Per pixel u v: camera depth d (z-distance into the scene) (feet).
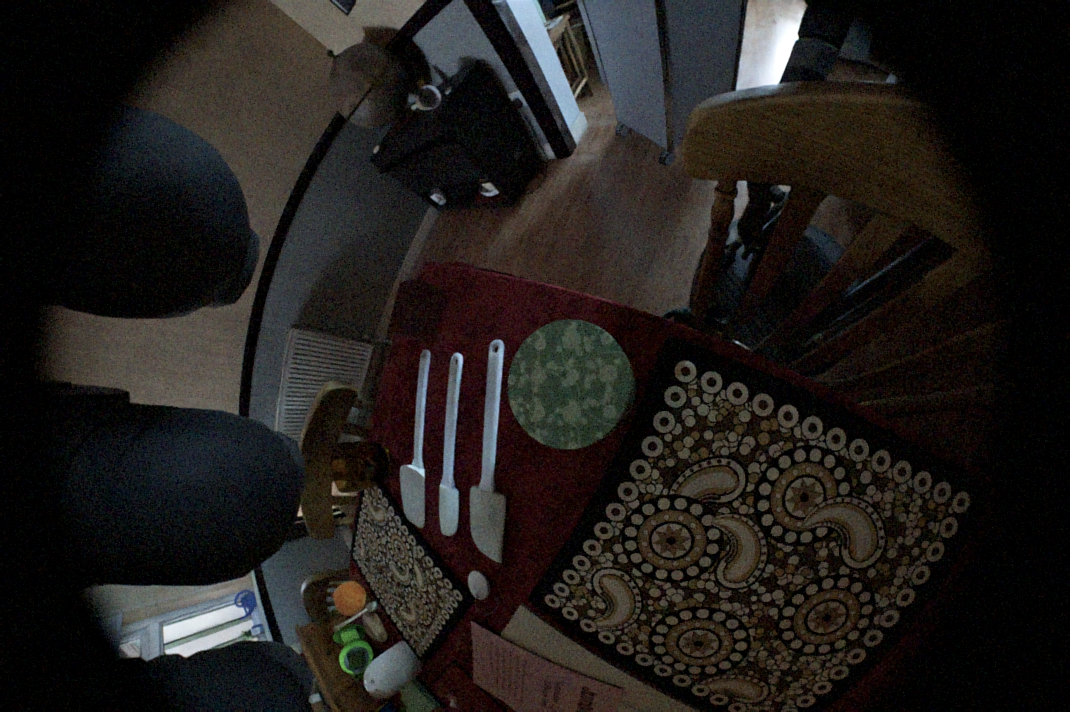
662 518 0.538
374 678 0.764
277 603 3.235
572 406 0.444
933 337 0.918
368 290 4.879
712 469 0.494
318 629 2.698
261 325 3.240
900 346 1.169
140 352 1.579
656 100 1.872
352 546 1.407
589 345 0.439
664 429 0.569
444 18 1.439
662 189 2.772
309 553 4.936
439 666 0.899
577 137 3.452
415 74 2.375
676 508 0.524
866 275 1.388
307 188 2.907
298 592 3.789
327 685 1.923
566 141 3.322
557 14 4.566
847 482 0.308
